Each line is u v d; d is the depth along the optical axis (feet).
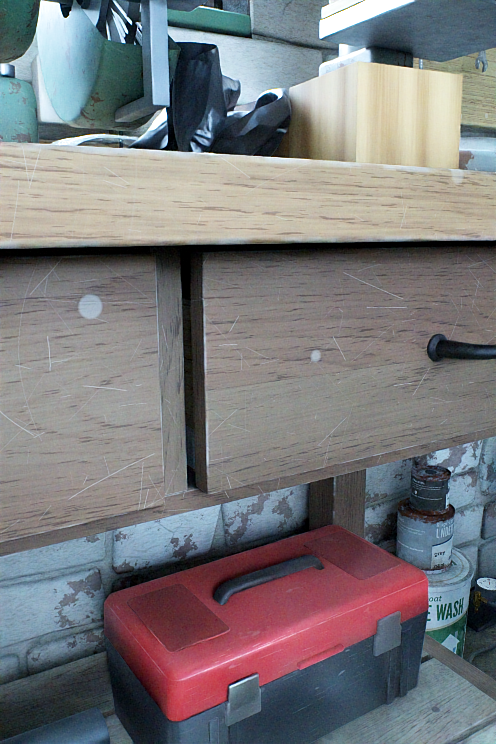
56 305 1.102
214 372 1.283
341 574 2.902
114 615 2.658
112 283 1.146
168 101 1.355
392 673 2.859
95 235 0.984
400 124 1.456
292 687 2.546
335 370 1.440
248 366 1.322
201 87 1.448
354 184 1.216
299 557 2.935
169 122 1.602
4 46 1.398
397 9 2.107
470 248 1.593
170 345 1.297
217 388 1.293
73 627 3.507
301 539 3.241
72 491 1.175
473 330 1.651
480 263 1.621
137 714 2.574
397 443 1.581
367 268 1.437
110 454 1.200
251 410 1.344
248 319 1.302
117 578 3.610
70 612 3.460
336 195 1.199
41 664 3.425
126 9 1.415
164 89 1.346
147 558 3.637
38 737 2.359
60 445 1.148
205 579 2.871
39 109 2.830
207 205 1.070
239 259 1.268
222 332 1.277
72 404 1.147
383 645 2.775
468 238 1.400
